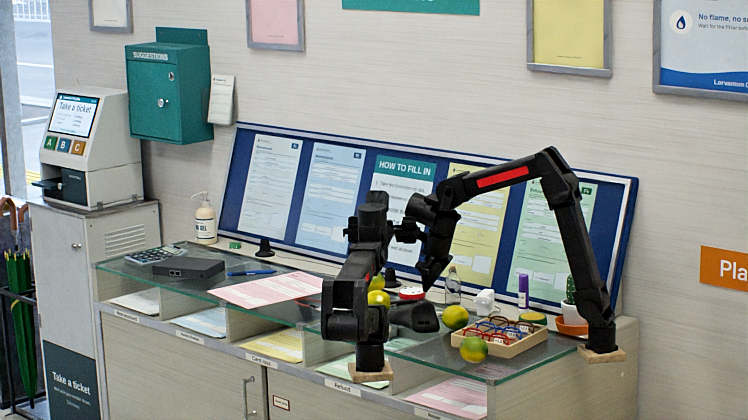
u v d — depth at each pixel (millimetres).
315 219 3780
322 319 2521
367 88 3654
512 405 2812
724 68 2855
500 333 2924
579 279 2832
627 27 3021
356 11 3628
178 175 4346
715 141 2913
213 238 3957
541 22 3185
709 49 2873
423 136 3540
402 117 3581
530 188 3279
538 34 3199
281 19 3841
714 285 2984
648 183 3062
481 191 2884
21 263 4815
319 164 3797
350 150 3720
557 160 2863
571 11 3116
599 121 3128
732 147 2885
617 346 2860
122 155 4327
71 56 4673
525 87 3266
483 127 3386
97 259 4278
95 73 4583
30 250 4997
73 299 4368
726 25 2831
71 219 4283
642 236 3102
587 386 3013
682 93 2935
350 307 2539
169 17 4225
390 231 2875
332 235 3726
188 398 3563
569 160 3212
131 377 3746
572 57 3140
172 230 4427
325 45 3740
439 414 2885
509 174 2848
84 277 4292
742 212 2898
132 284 3870
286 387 3254
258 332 3463
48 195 4439
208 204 3944
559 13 3142
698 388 3066
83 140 4267
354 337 2514
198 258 3689
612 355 2835
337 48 3708
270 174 3933
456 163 3451
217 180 4204
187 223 4360
